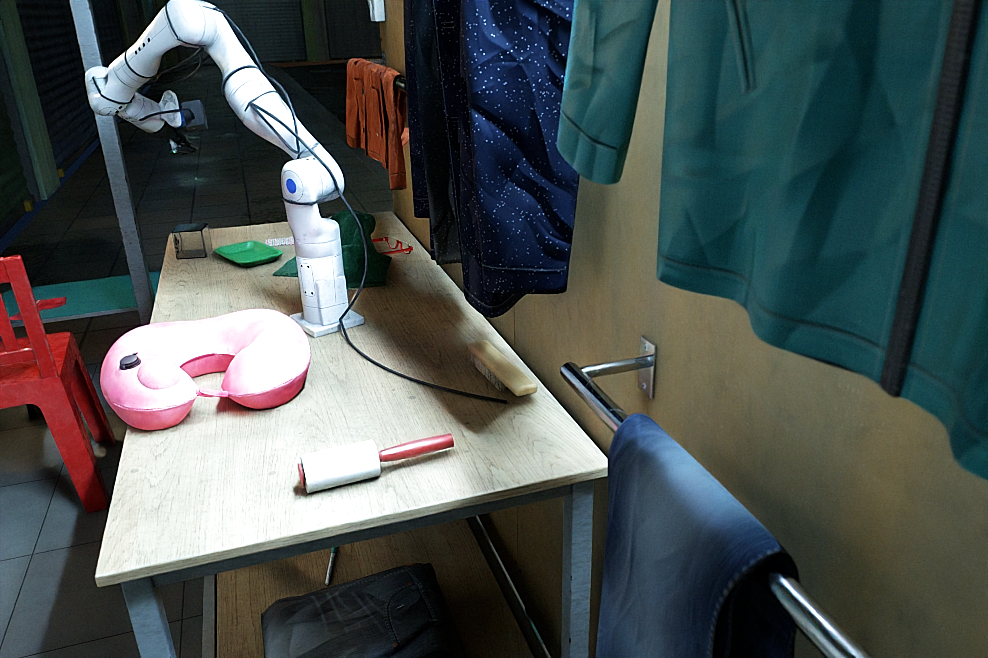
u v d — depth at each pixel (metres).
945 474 0.557
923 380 0.401
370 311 1.673
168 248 2.158
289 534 0.969
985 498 0.528
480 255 1.108
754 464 0.783
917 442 0.578
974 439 0.344
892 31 0.383
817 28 0.415
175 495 1.053
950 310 0.379
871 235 0.418
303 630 1.396
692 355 0.867
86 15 2.167
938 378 0.391
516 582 1.734
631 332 1.004
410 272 1.912
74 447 2.192
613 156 0.696
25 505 2.300
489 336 1.531
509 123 0.970
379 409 1.264
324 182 1.470
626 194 0.961
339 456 1.045
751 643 0.672
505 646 1.465
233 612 1.565
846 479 0.657
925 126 0.375
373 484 1.066
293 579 1.651
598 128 0.691
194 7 1.508
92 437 2.661
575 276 1.154
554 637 1.521
